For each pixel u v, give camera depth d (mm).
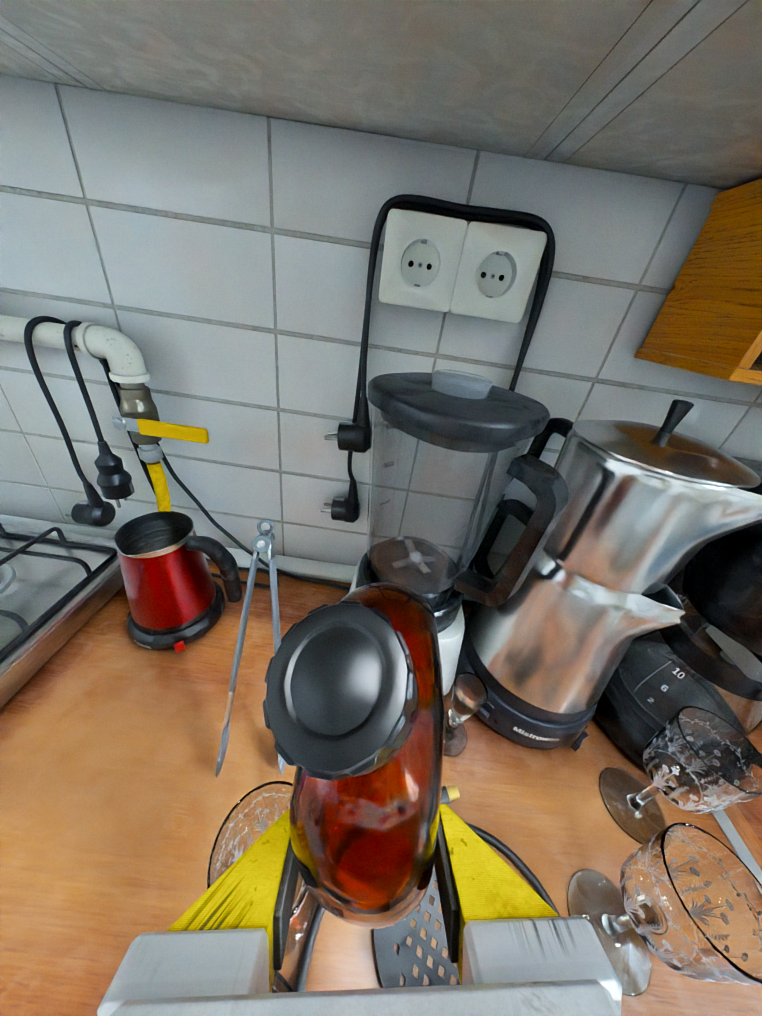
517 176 307
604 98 208
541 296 328
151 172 324
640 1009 250
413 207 314
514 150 289
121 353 361
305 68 223
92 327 356
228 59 226
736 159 251
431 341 386
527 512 405
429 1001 54
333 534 549
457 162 305
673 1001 255
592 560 284
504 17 162
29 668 373
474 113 244
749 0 137
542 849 319
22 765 321
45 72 279
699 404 402
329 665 65
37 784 311
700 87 187
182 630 434
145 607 402
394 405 248
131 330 403
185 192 330
